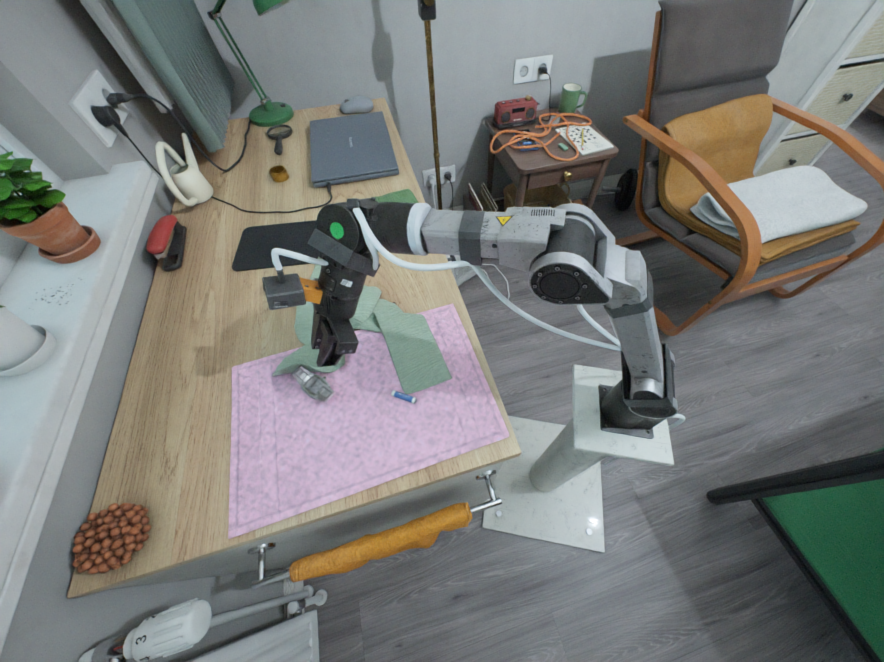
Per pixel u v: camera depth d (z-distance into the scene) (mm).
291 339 632
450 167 1660
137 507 462
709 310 1239
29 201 498
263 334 639
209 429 540
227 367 601
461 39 1261
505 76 1407
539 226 327
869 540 881
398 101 1368
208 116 870
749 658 930
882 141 2364
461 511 567
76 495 485
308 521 469
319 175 881
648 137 1267
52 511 451
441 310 660
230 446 525
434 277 713
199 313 668
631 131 1802
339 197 868
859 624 790
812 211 1116
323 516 472
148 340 635
